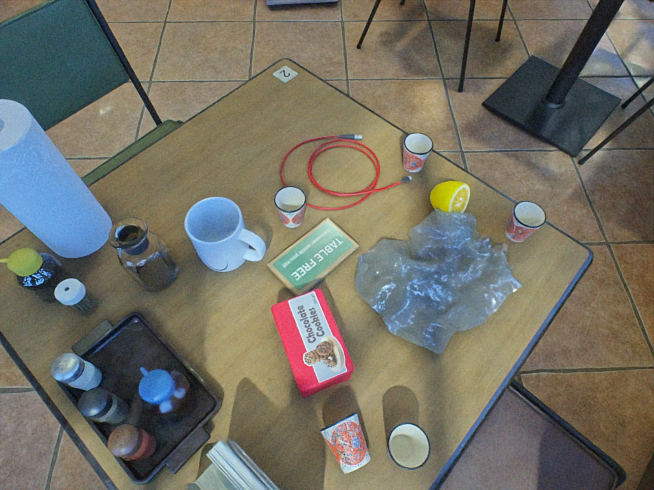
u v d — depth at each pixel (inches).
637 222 63.99
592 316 56.38
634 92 78.37
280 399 23.43
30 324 25.28
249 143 32.71
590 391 51.56
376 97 76.46
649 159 70.29
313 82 36.29
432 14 89.29
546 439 31.82
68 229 25.19
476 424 22.99
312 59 81.37
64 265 27.26
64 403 23.12
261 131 33.36
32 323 25.32
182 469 21.65
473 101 76.41
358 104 35.06
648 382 52.22
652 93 78.32
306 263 27.14
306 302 24.24
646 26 88.54
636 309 57.06
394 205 30.06
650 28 88.22
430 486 21.48
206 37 84.10
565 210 64.85
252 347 24.84
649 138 72.66
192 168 31.39
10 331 25.05
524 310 26.29
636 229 63.36
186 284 26.75
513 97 75.70
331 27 86.45
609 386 51.89
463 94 77.28
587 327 55.60
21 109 21.11
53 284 24.91
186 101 75.08
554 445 31.64
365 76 79.22
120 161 44.45
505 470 30.75
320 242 27.93
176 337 25.05
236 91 35.56
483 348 25.06
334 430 20.98
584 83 77.90
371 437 22.56
